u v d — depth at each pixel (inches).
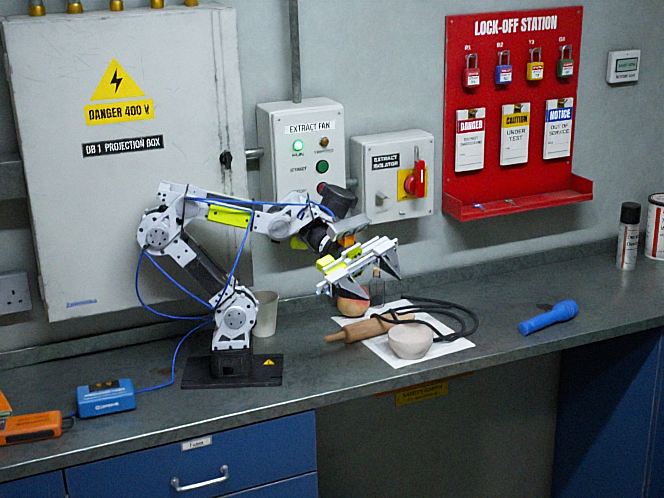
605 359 92.09
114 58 65.59
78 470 63.78
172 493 67.48
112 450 64.14
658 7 89.50
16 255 72.62
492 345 76.75
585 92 89.41
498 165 87.90
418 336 76.71
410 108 82.30
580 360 96.24
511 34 83.65
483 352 75.57
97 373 73.85
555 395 101.50
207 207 66.70
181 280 73.40
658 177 96.86
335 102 75.80
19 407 68.94
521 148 87.32
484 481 101.55
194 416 67.00
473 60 82.97
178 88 68.15
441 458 97.86
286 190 75.14
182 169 70.36
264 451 69.51
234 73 69.47
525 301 85.29
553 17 84.81
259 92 76.15
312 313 83.98
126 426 65.92
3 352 74.49
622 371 89.79
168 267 72.59
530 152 88.89
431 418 95.44
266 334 79.28
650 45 90.65
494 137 86.65
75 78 64.98
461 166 85.29
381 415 92.66
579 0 85.62
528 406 100.42
